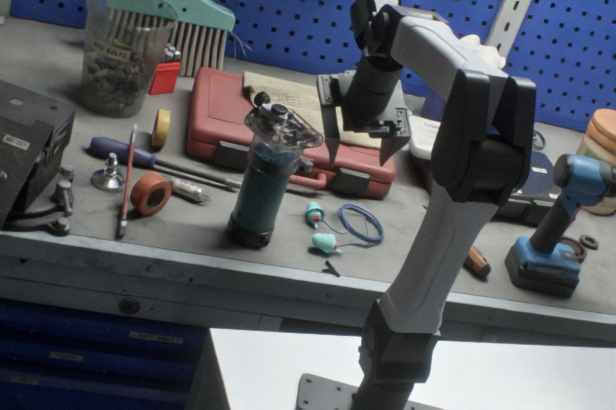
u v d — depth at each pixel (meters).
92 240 1.492
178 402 1.682
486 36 2.165
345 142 1.819
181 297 1.580
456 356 1.477
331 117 1.440
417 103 2.201
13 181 1.286
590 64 2.242
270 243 1.621
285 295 1.581
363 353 1.261
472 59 1.160
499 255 1.796
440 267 1.182
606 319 1.731
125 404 1.701
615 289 1.821
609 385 1.528
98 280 1.539
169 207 1.618
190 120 1.804
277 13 2.115
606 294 1.798
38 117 1.363
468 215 1.143
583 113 2.314
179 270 1.524
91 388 1.637
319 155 1.771
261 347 1.368
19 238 1.449
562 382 1.500
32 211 1.462
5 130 1.315
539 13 2.151
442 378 1.427
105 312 1.579
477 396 1.417
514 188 1.136
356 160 1.791
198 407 1.404
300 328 2.621
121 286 1.551
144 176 1.557
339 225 1.722
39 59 1.877
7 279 1.516
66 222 1.475
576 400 1.474
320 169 1.781
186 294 1.578
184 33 1.957
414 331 1.238
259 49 2.106
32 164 1.300
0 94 1.381
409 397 1.374
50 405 1.678
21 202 1.438
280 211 1.703
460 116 1.095
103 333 1.574
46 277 1.521
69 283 1.534
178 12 1.917
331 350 1.406
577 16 2.168
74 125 1.729
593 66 2.300
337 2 2.071
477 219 1.151
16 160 1.299
